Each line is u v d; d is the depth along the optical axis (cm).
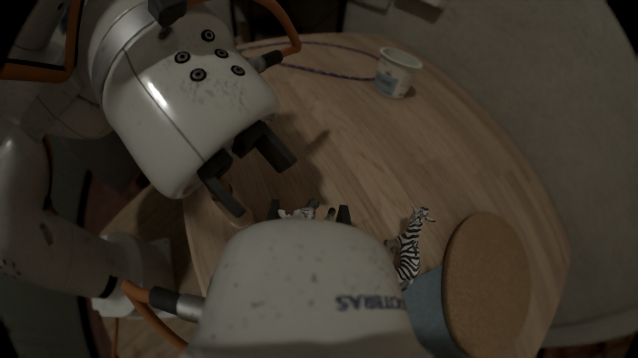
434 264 15.7
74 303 37.1
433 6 29.1
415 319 13.0
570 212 18.0
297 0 80.3
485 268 14.3
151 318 5.4
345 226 7.0
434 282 14.6
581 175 14.2
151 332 17.8
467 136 25.5
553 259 16.2
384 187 19.1
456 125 26.4
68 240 7.1
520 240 16.3
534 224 19.0
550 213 20.7
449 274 13.9
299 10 84.5
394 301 5.1
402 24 40.9
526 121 24.2
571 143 15.2
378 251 6.6
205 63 5.6
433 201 18.9
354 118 23.6
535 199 21.5
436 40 35.2
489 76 28.0
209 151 6.0
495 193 20.6
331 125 22.5
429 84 32.2
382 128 23.3
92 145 37.6
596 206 11.0
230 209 7.5
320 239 6.0
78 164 71.8
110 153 47.4
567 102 13.1
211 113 5.7
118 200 86.5
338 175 19.2
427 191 19.4
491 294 13.0
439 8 28.2
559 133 17.4
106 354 38.4
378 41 42.0
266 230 6.3
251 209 16.8
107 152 45.8
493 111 31.3
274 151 8.9
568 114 13.9
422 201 18.7
